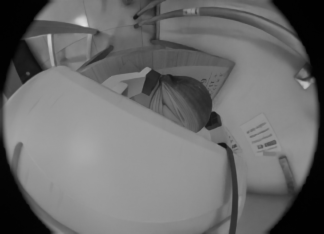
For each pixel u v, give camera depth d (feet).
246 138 0.605
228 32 0.379
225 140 0.199
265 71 0.261
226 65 0.479
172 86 0.185
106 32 1.131
